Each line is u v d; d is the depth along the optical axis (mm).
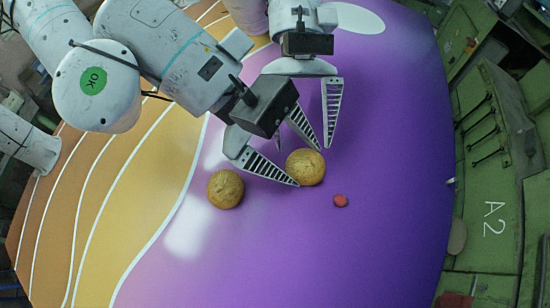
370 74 491
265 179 384
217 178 350
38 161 359
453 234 472
